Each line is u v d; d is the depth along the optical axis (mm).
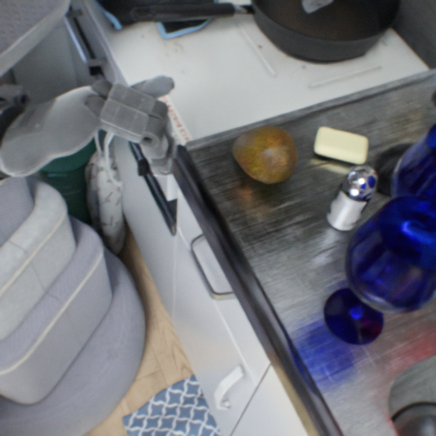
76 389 1170
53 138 367
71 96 382
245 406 857
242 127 735
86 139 367
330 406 543
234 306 716
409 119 779
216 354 928
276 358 572
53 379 1142
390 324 598
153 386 1366
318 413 532
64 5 603
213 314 848
